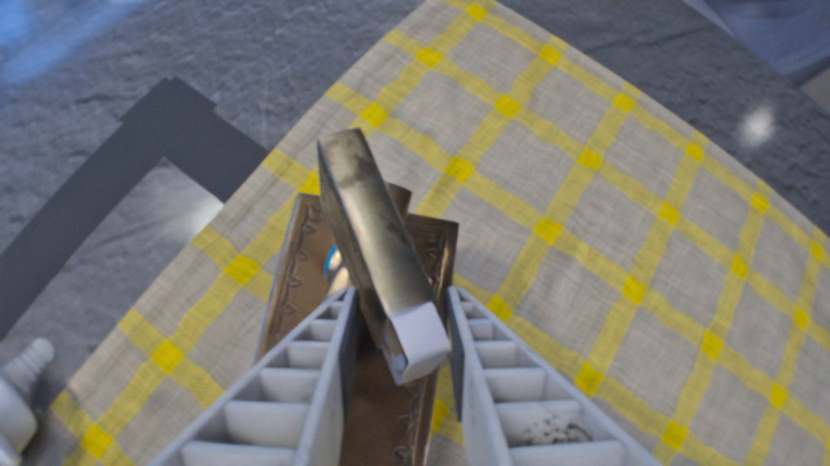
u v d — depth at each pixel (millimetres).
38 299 233
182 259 251
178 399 225
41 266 239
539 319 261
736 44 373
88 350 228
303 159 281
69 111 278
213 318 242
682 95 338
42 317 230
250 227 262
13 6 308
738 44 374
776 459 243
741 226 300
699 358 262
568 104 318
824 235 308
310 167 279
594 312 266
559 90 322
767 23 1000
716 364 262
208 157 276
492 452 78
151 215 259
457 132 299
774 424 251
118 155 270
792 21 914
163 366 230
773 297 283
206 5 320
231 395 92
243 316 244
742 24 1044
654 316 269
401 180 283
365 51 317
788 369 265
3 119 270
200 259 252
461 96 310
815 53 674
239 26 315
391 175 283
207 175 272
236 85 297
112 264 246
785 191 318
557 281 270
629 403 248
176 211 262
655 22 366
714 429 247
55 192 256
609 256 280
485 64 322
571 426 90
